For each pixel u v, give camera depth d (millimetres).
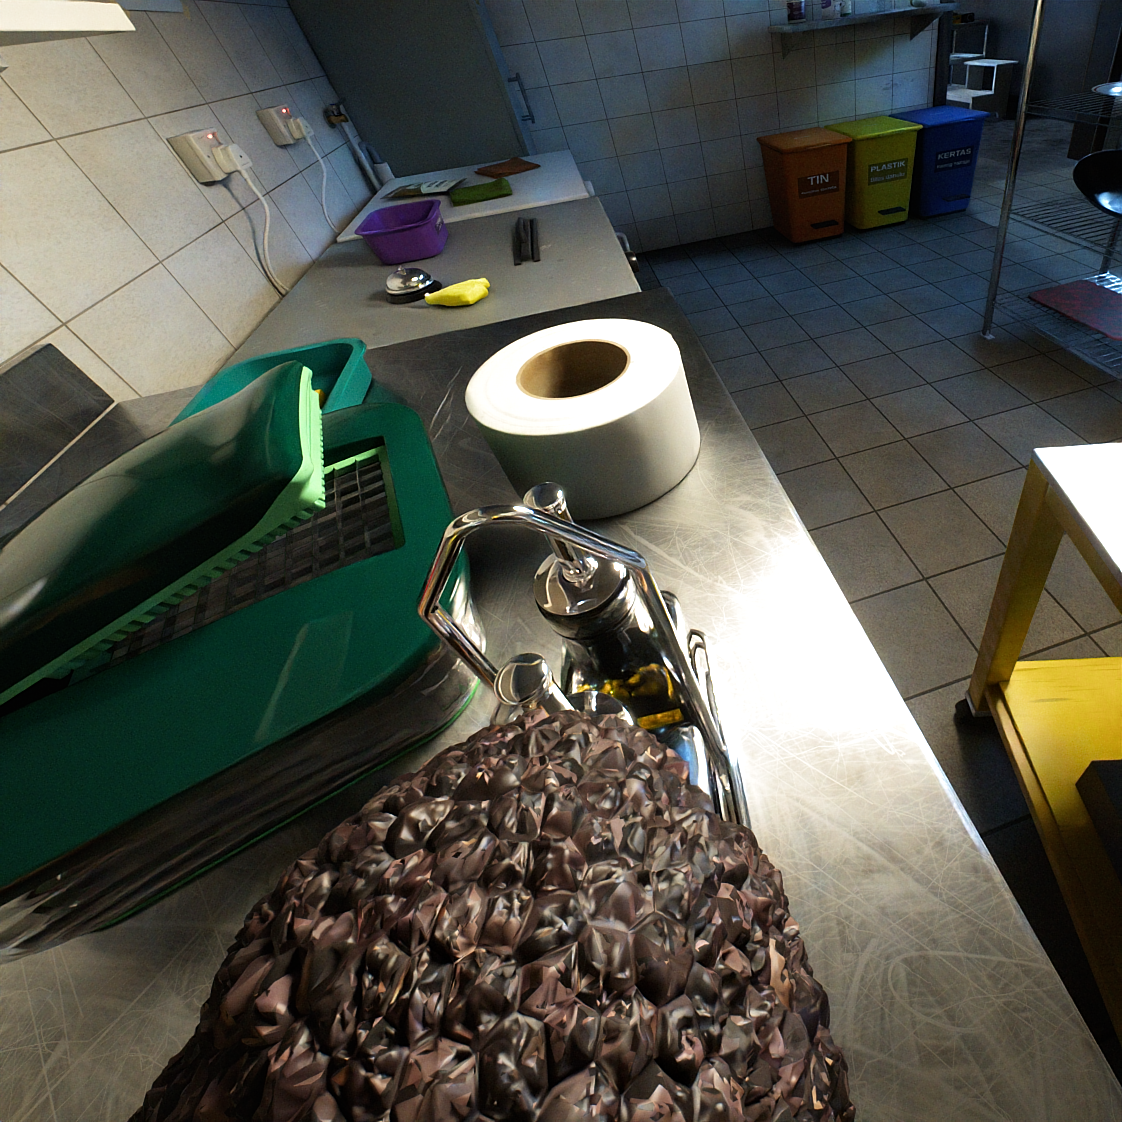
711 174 2862
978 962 206
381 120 1750
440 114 1783
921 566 1215
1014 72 4706
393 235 1028
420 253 1062
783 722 282
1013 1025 193
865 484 1432
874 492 1407
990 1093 182
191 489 237
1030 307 2079
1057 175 3315
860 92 2829
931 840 237
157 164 855
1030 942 209
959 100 4732
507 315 822
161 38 961
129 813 197
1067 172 3341
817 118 2845
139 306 738
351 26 1605
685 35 2480
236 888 250
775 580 351
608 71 2479
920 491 1393
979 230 2746
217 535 233
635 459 389
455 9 1645
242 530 238
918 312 2139
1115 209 1525
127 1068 208
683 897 53
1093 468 540
